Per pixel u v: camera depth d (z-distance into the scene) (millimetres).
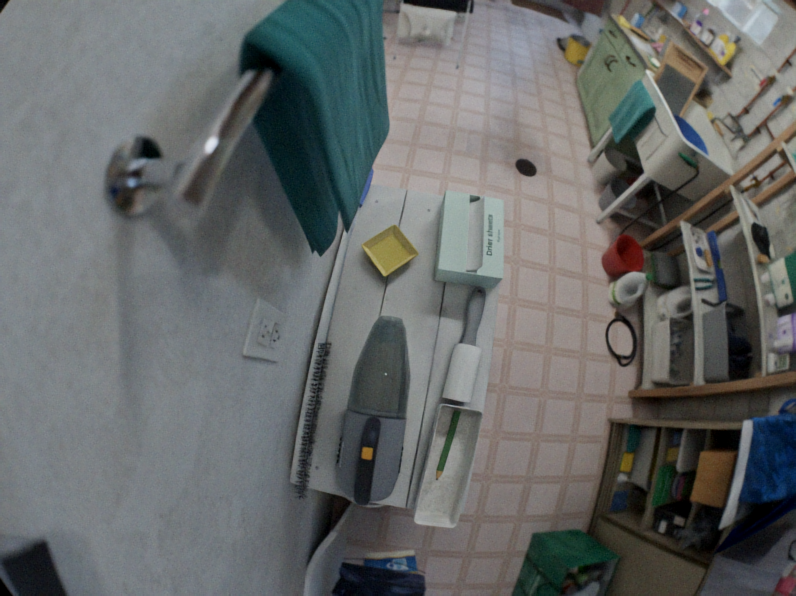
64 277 85
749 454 443
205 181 120
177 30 102
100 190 100
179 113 143
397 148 1740
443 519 471
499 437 1322
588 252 1620
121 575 79
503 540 1167
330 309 590
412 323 591
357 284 607
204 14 115
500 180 1715
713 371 856
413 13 1717
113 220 116
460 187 1681
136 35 75
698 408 1070
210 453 249
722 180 919
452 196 600
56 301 81
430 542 1159
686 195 1154
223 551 248
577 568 853
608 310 1527
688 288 1185
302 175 301
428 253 633
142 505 135
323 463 508
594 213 1704
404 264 623
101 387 116
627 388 1407
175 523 171
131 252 137
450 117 1846
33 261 62
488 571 1110
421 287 612
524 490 1248
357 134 297
